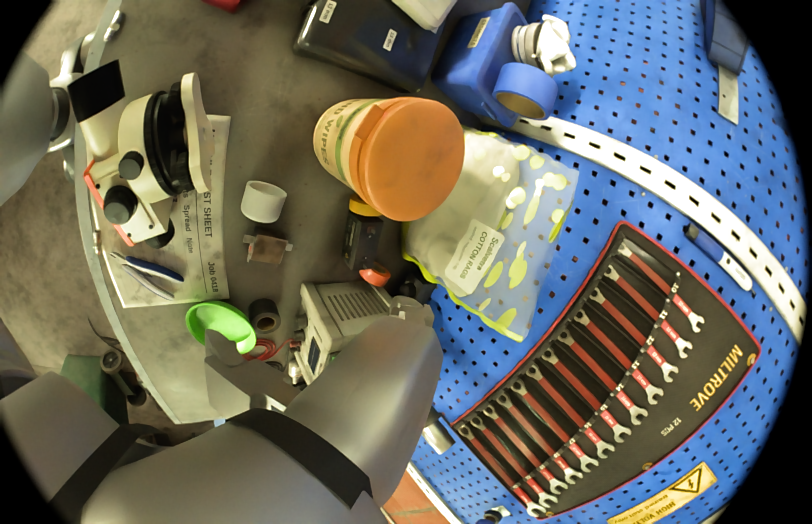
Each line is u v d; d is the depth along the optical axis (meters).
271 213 0.266
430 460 0.526
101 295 0.181
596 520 0.135
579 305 0.295
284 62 0.207
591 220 0.291
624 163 0.228
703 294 0.125
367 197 0.207
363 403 0.057
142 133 0.098
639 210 0.223
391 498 0.720
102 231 0.157
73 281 0.493
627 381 0.213
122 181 0.110
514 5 0.182
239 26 0.147
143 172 0.113
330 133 0.233
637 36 0.129
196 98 0.129
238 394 0.068
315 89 0.250
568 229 0.357
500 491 0.343
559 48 0.175
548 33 0.169
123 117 0.084
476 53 0.243
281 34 0.180
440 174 0.226
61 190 0.318
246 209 0.251
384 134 0.168
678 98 0.117
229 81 0.184
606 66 0.211
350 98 0.283
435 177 0.224
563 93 0.296
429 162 0.208
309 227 0.369
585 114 0.273
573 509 0.188
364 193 0.207
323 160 0.274
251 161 0.260
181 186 0.166
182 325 0.307
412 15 0.189
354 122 0.198
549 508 0.233
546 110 0.221
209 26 0.126
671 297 0.170
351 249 0.399
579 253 0.309
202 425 1.714
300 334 0.427
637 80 0.172
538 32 0.188
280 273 0.384
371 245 0.399
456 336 0.503
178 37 0.111
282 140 0.268
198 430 1.717
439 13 0.187
